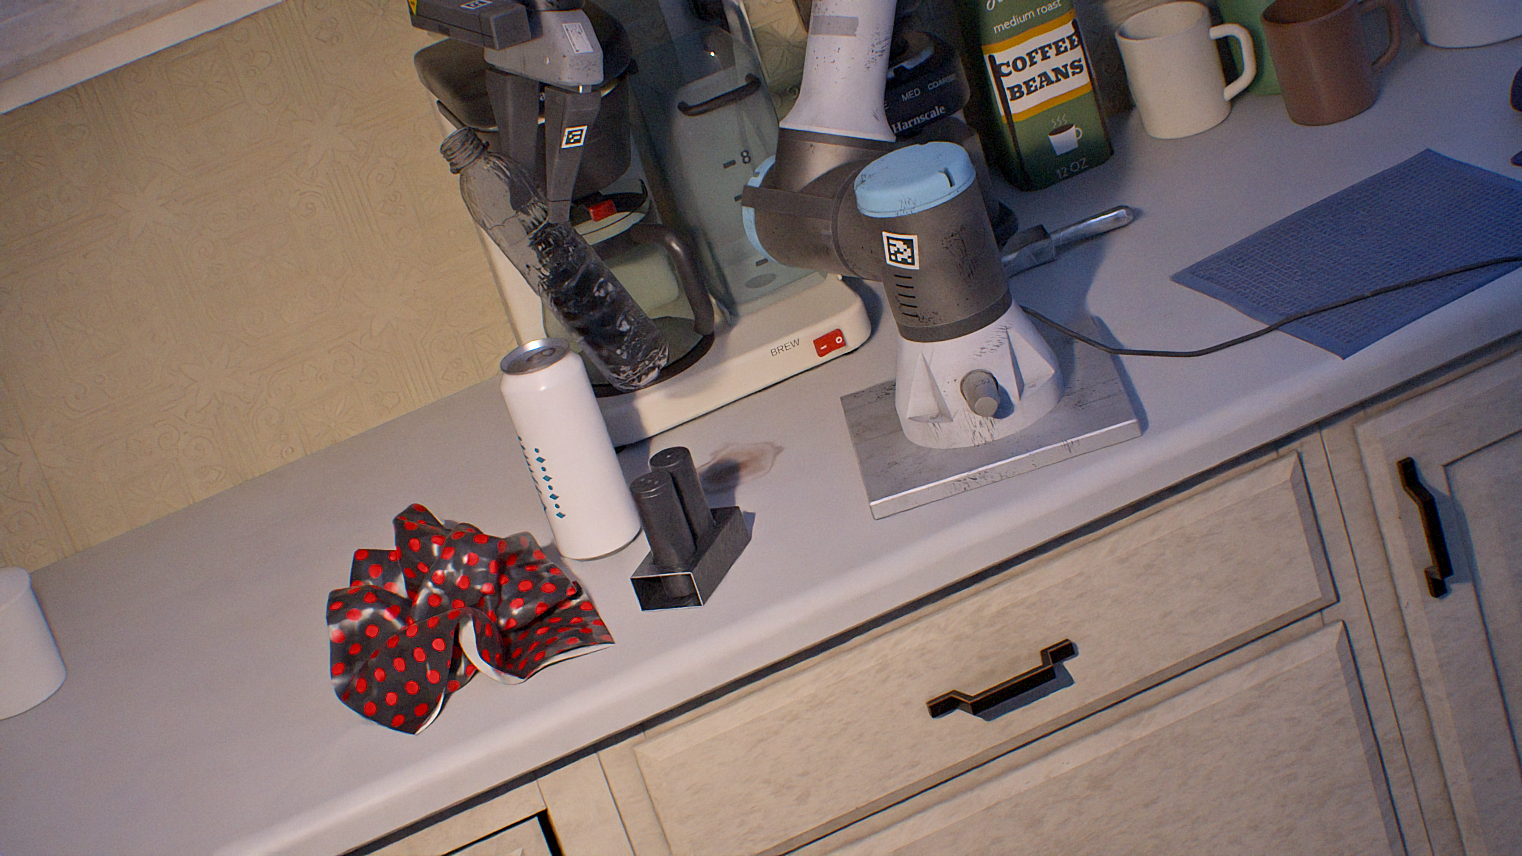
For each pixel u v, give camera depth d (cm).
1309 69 326.5
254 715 288.6
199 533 322.7
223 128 319.6
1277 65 328.8
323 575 307.6
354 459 326.9
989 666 287.1
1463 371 294.4
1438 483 295.2
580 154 280.8
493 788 278.4
